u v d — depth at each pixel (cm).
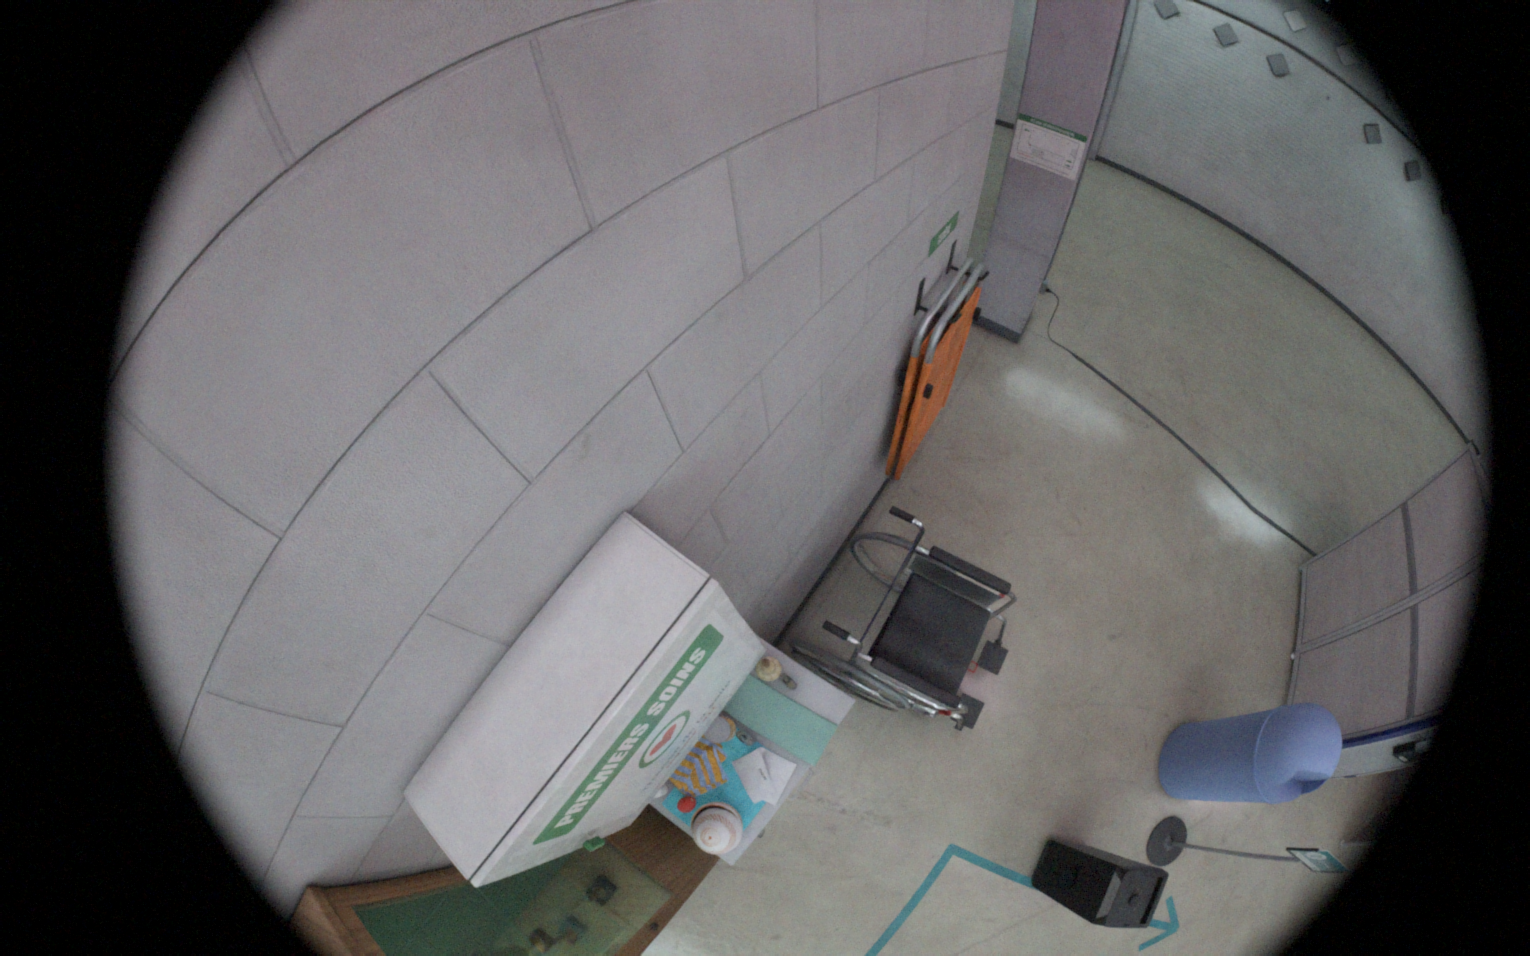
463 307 31.2
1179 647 201.9
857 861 163.7
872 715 203.3
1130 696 192.4
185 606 13.1
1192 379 309.3
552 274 37.5
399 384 28.7
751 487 102.9
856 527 254.3
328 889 24.8
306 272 18.0
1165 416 289.6
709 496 87.6
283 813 20.9
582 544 60.4
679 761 94.3
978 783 180.1
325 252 18.7
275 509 21.0
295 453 21.8
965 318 176.1
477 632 47.7
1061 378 310.8
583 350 45.6
